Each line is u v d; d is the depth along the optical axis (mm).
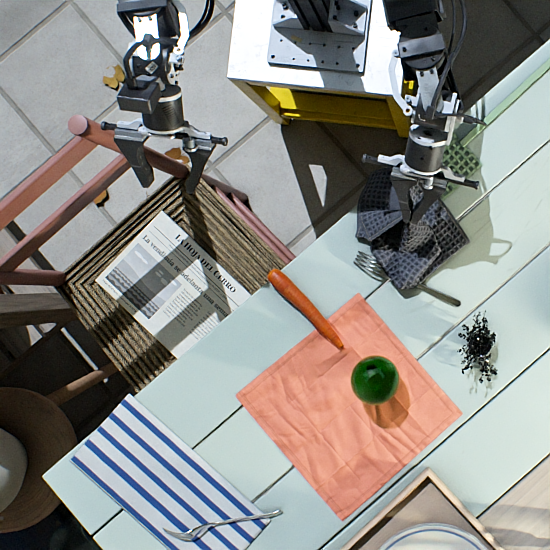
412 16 1028
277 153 2009
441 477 1247
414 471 1247
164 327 1546
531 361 1255
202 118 2012
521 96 1270
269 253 1569
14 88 2014
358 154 2010
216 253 1563
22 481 1455
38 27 2020
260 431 1249
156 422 1247
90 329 1555
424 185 1107
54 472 1246
